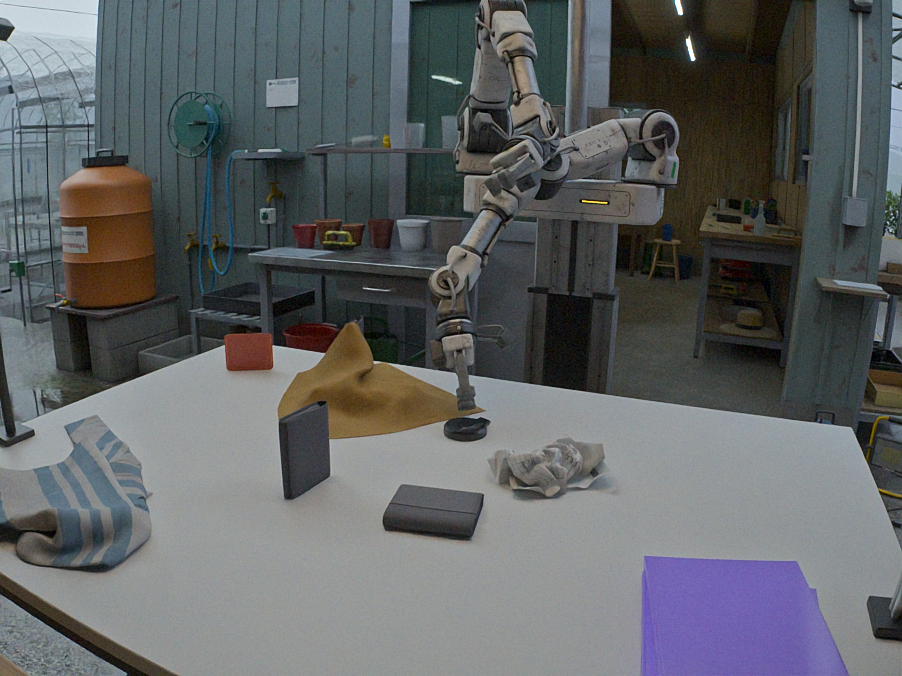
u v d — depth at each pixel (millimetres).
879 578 636
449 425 1037
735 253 4146
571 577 676
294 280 3665
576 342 1671
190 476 862
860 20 2330
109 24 3788
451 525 748
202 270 3902
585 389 1690
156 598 600
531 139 1051
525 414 1130
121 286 3564
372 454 960
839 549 702
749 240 4030
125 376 3631
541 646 569
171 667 508
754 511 803
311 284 3629
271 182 3453
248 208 3673
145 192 3613
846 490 846
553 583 665
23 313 4667
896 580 627
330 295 3599
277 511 789
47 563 623
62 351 3678
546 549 729
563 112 1548
